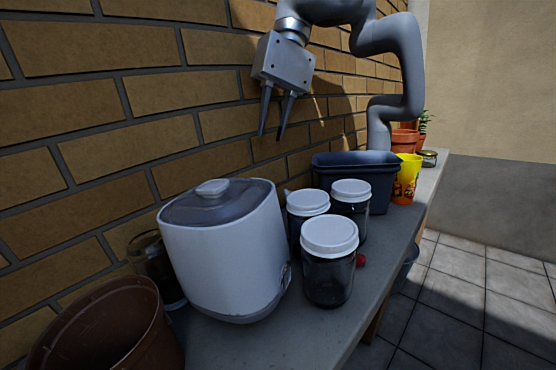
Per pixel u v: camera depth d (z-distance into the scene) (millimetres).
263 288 239
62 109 222
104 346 209
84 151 253
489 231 1107
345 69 656
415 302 913
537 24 660
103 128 264
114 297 221
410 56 386
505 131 888
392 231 418
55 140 227
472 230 1183
